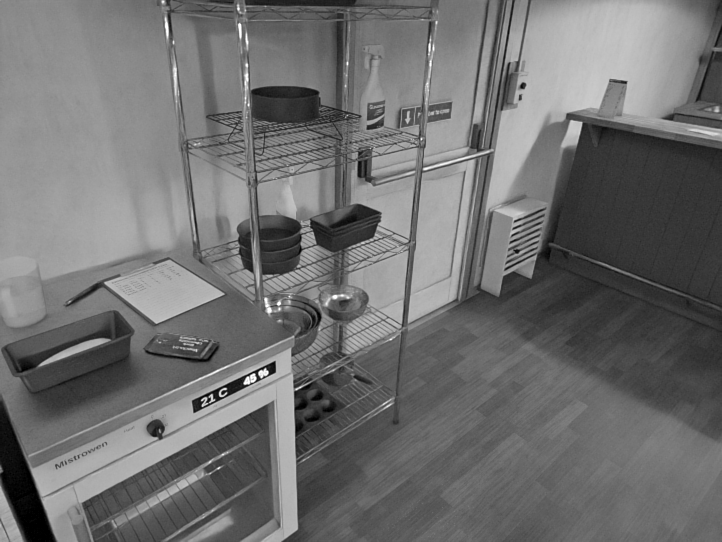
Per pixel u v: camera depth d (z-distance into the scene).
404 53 2.199
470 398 2.471
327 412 2.090
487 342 2.873
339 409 2.107
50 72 1.403
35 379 1.086
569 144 3.539
